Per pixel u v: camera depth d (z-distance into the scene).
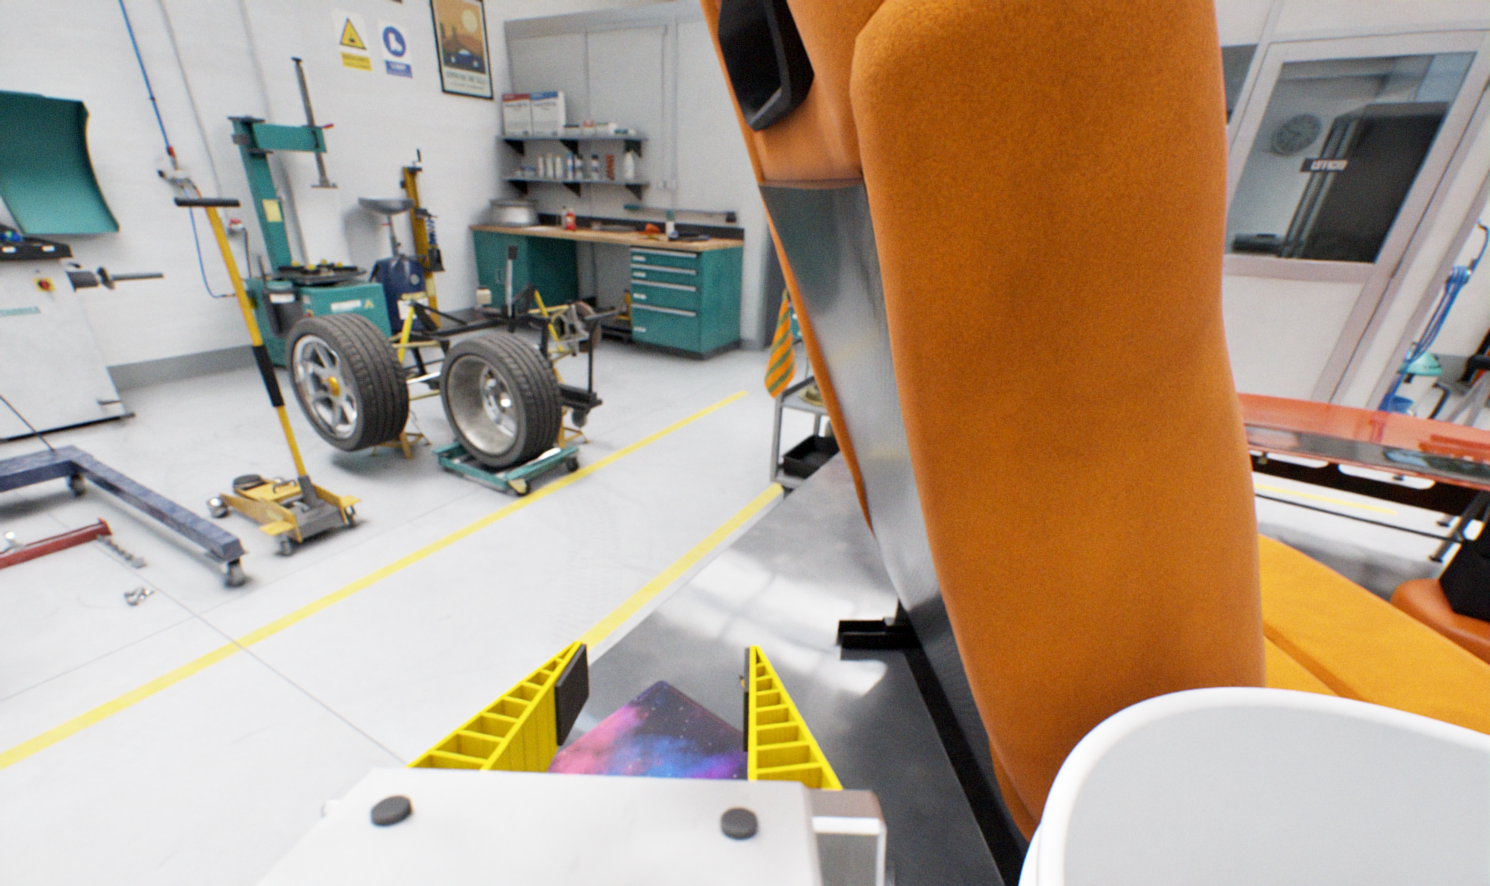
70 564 2.288
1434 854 0.285
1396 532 2.911
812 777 0.143
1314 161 3.437
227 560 2.109
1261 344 3.809
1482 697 0.529
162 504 2.308
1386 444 2.211
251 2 4.093
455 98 5.472
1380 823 0.291
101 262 3.830
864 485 0.746
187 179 3.997
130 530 2.510
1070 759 0.247
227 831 1.396
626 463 3.287
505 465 2.978
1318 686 0.567
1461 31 3.043
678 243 4.819
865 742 0.716
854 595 0.976
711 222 5.365
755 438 3.675
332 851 0.092
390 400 2.808
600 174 5.755
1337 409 2.644
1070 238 0.215
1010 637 0.337
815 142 0.332
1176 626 0.324
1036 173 0.204
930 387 0.271
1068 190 0.206
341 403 2.894
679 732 0.719
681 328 5.101
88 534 2.417
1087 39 0.185
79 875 1.306
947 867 0.586
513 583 2.289
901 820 0.628
